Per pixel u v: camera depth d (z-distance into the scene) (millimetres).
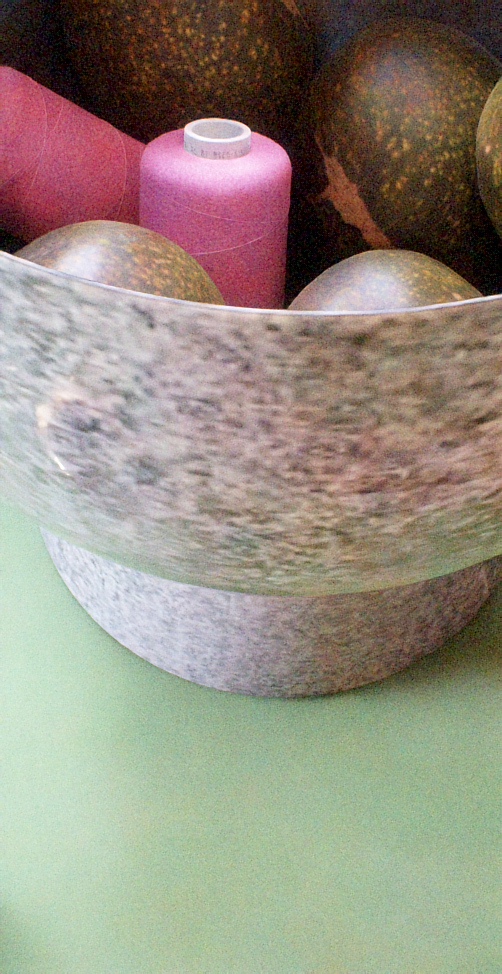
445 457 440
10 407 446
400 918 692
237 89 608
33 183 590
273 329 378
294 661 705
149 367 402
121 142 608
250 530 476
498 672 728
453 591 713
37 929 689
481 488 465
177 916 691
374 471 441
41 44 656
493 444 440
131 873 697
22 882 696
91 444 446
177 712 721
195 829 704
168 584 689
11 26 647
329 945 688
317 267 664
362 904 694
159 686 725
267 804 707
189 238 573
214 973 684
